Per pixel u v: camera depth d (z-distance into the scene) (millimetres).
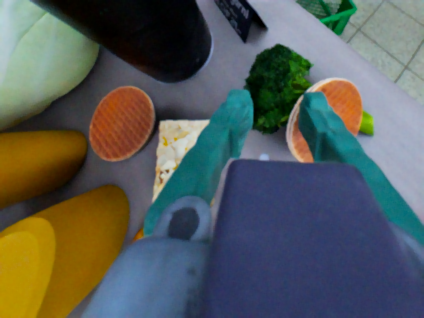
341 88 165
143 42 152
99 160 198
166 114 221
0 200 144
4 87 148
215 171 85
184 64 211
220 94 231
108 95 230
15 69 150
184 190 70
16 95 155
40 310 109
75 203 144
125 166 193
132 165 193
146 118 214
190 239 54
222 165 98
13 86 151
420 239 58
